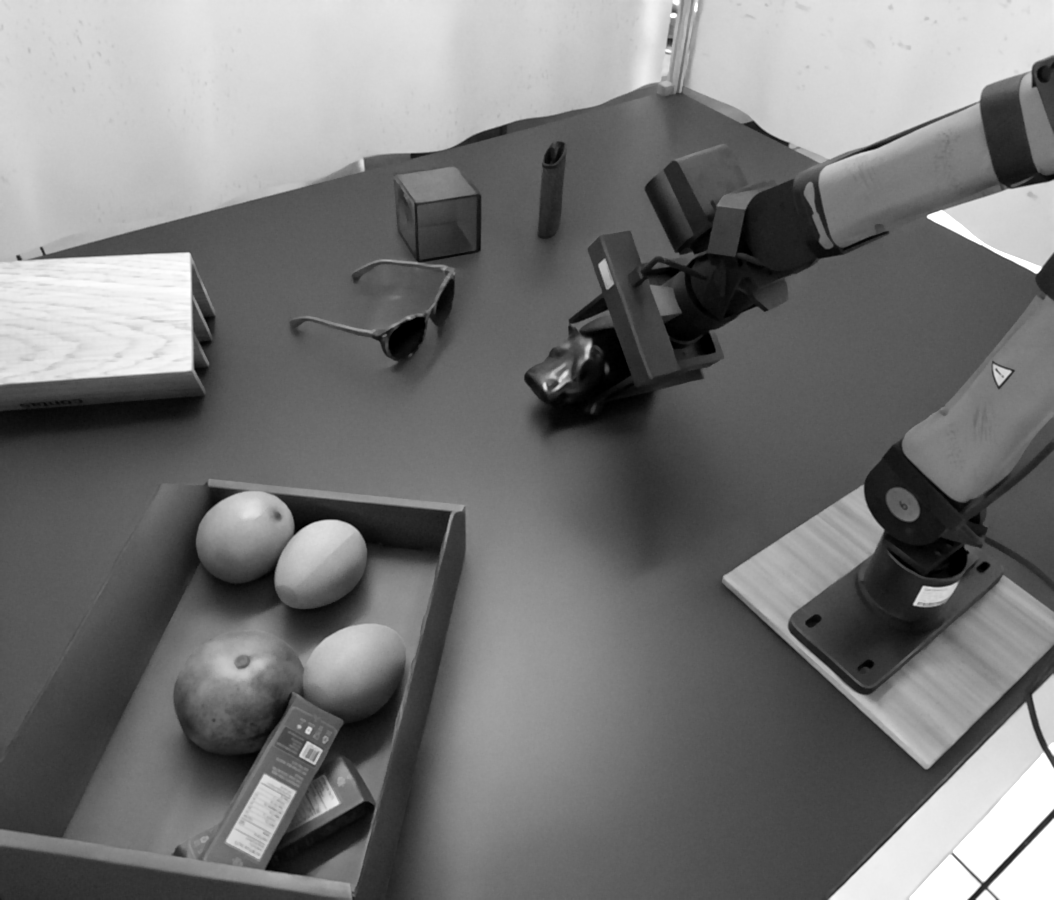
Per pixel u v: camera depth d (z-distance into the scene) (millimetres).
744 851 568
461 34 1204
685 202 696
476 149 1286
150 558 622
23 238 1006
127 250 1031
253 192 1677
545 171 1056
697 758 612
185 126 1038
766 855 567
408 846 557
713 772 606
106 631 571
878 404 911
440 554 601
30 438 798
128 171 1044
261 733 566
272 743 538
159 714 608
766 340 982
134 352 798
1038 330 511
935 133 519
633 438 849
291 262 1035
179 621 664
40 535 718
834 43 1255
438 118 1245
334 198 1153
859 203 574
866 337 998
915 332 1011
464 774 593
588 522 765
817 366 952
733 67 1430
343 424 837
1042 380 520
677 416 877
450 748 606
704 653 675
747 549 754
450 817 572
